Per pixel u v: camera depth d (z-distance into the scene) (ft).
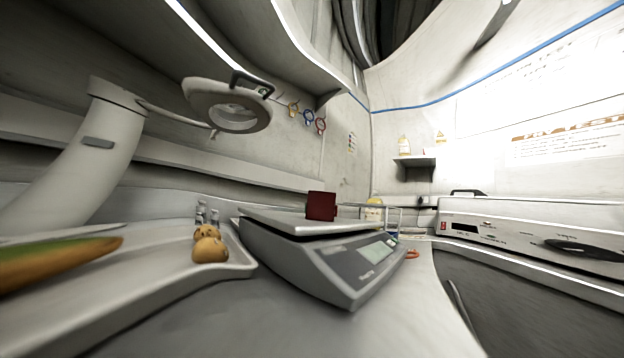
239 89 0.554
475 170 2.610
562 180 2.251
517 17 2.965
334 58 4.152
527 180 2.342
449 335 0.362
